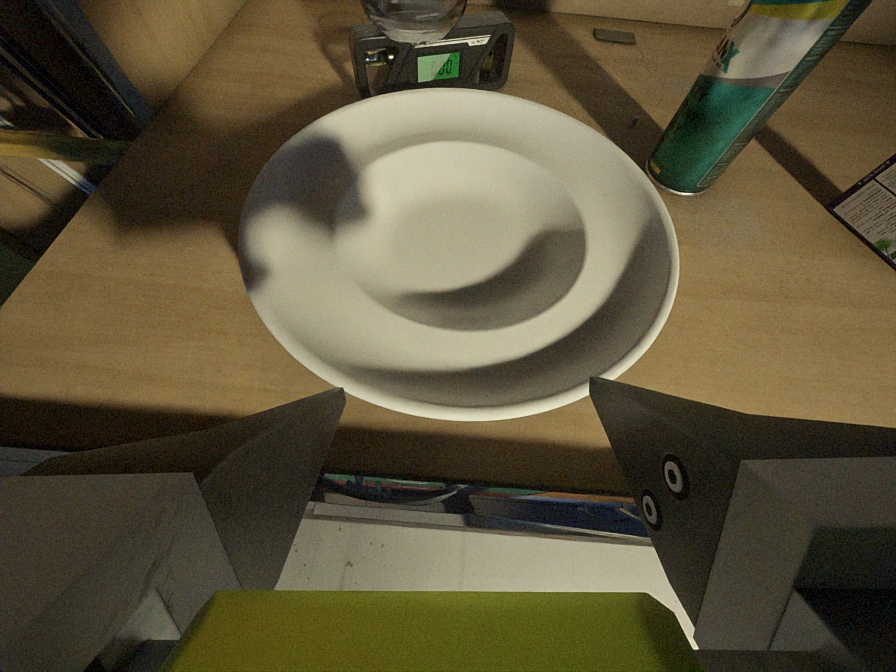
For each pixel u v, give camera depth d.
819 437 0.054
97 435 0.188
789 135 0.358
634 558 0.146
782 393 0.221
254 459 0.069
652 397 0.082
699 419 0.065
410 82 0.331
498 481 0.188
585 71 0.396
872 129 0.371
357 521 0.148
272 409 0.091
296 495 0.083
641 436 0.077
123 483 0.053
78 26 0.262
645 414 0.074
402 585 0.138
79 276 0.234
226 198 0.275
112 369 0.206
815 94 0.399
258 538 0.069
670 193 0.306
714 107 0.246
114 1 0.275
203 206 0.270
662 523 0.069
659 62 0.415
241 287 0.237
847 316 0.253
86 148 0.345
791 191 0.316
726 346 0.235
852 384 0.227
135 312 0.224
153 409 0.196
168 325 0.221
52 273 0.234
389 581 0.138
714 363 0.229
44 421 0.190
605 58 0.413
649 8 0.452
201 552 0.055
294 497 0.082
